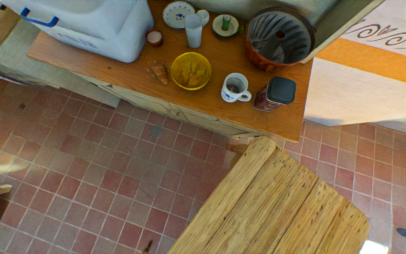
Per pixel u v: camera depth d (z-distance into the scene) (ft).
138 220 3.775
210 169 4.069
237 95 1.306
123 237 3.688
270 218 1.580
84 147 4.169
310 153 4.190
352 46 1.698
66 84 2.770
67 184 3.950
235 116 1.525
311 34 1.382
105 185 3.953
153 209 3.834
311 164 4.123
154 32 1.646
